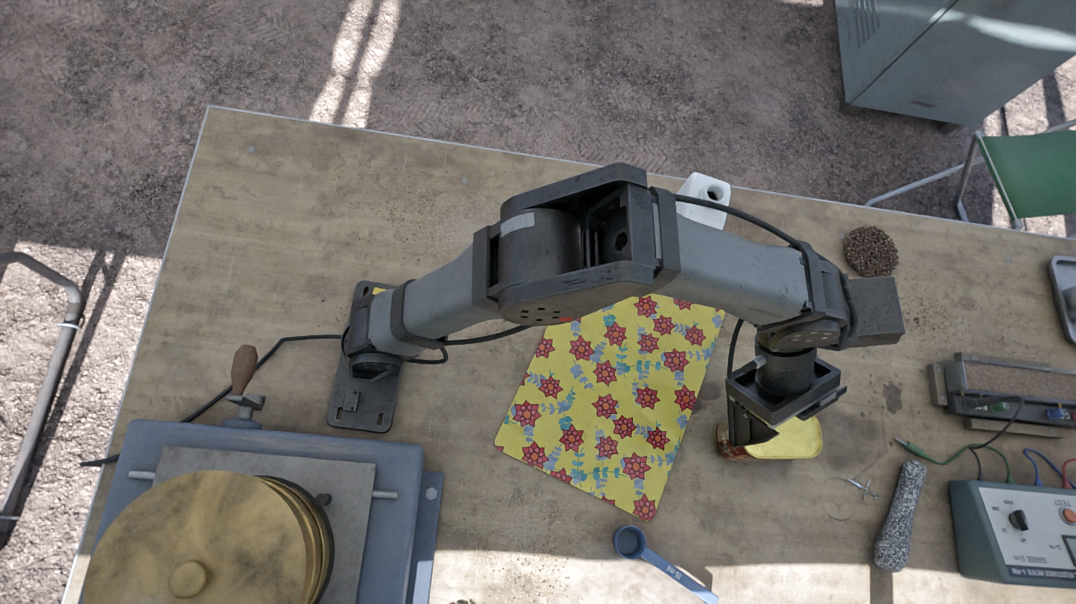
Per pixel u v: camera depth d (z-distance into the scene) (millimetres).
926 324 885
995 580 722
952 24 1618
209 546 454
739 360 821
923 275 911
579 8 1989
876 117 2050
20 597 1271
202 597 443
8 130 1567
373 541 602
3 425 1362
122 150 1599
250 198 781
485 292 441
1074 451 861
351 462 610
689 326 822
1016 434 852
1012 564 723
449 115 1788
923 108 1943
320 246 776
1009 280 934
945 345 880
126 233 1535
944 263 924
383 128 1740
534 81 1873
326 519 589
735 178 1882
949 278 917
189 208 764
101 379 1423
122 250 1521
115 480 583
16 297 1448
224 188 779
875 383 843
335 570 578
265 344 729
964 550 769
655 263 391
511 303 415
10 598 1268
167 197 1580
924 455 812
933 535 789
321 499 573
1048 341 911
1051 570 727
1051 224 2029
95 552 442
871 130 2029
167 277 734
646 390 785
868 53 1859
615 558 718
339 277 768
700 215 701
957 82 1821
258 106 1700
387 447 631
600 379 780
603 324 803
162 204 1572
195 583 426
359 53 1804
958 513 784
